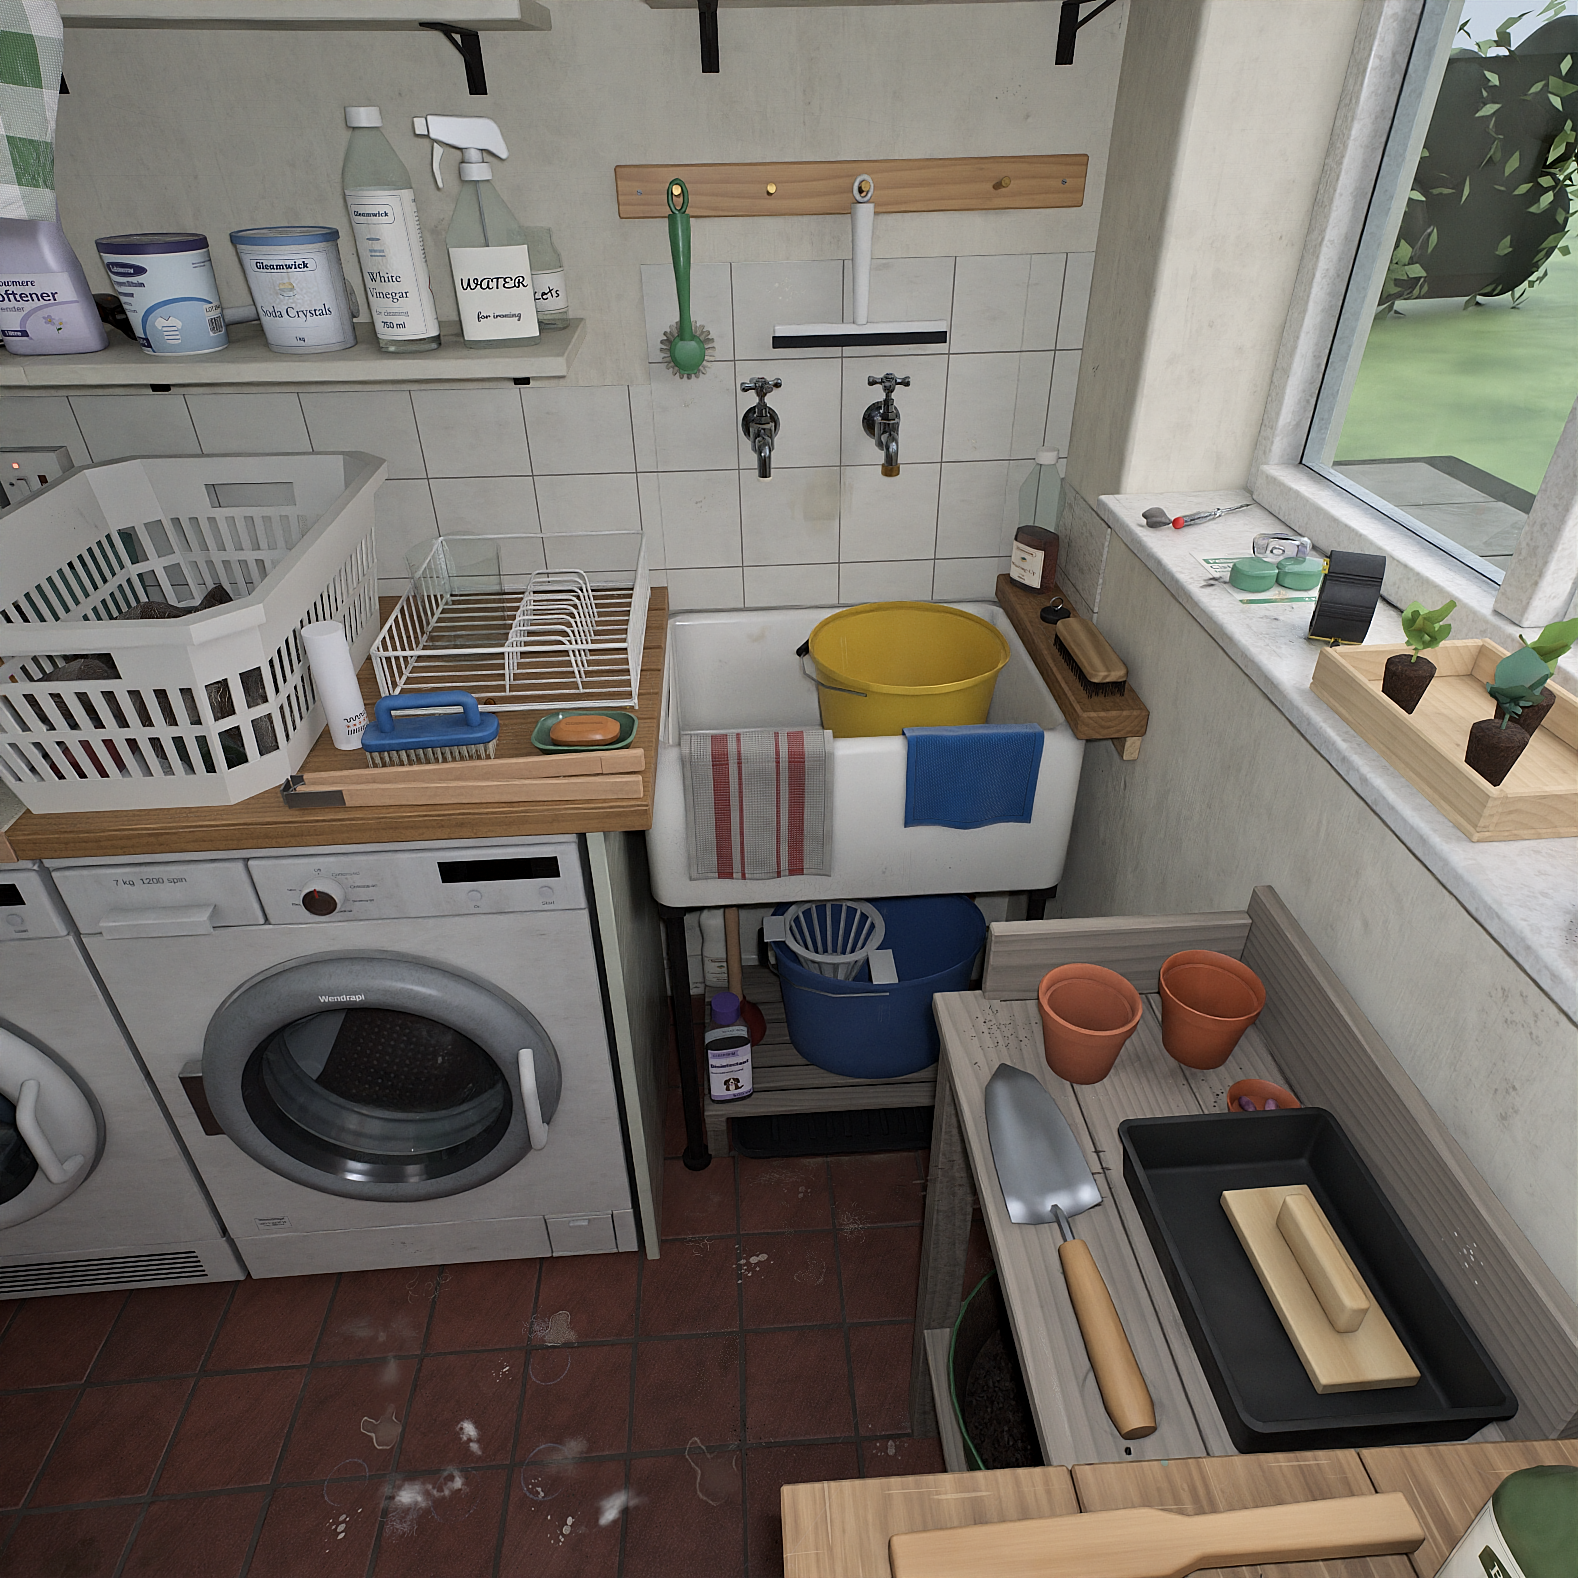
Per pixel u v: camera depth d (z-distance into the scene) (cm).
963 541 168.4
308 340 127.7
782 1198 178.3
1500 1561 46.6
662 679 148.6
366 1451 147.0
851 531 166.4
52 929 125.9
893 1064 179.7
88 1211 154.7
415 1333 160.3
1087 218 145.1
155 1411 152.2
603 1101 149.0
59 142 133.9
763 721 180.8
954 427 158.5
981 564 170.8
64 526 138.2
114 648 104.7
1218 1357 70.6
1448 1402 73.1
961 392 155.8
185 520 152.1
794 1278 166.4
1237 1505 59.4
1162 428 137.1
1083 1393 74.0
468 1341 159.2
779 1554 135.9
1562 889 71.4
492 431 154.8
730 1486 142.4
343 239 141.2
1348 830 91.9
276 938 129.2
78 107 132.1
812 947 184.5
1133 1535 54.4
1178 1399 73.7
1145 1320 78.3
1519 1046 73.3
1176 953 99.2
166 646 104.9
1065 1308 79.1
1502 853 74.7
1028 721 155.5
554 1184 158.3
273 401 150.9
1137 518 133.2
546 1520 139.5
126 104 132.1
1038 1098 92.0
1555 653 80.9
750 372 152.4
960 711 145.7
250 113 133.3
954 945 188.7
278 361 125.3
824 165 138.0
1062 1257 79.1
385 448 155.3
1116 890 149.7
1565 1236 70.2
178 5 106.6
